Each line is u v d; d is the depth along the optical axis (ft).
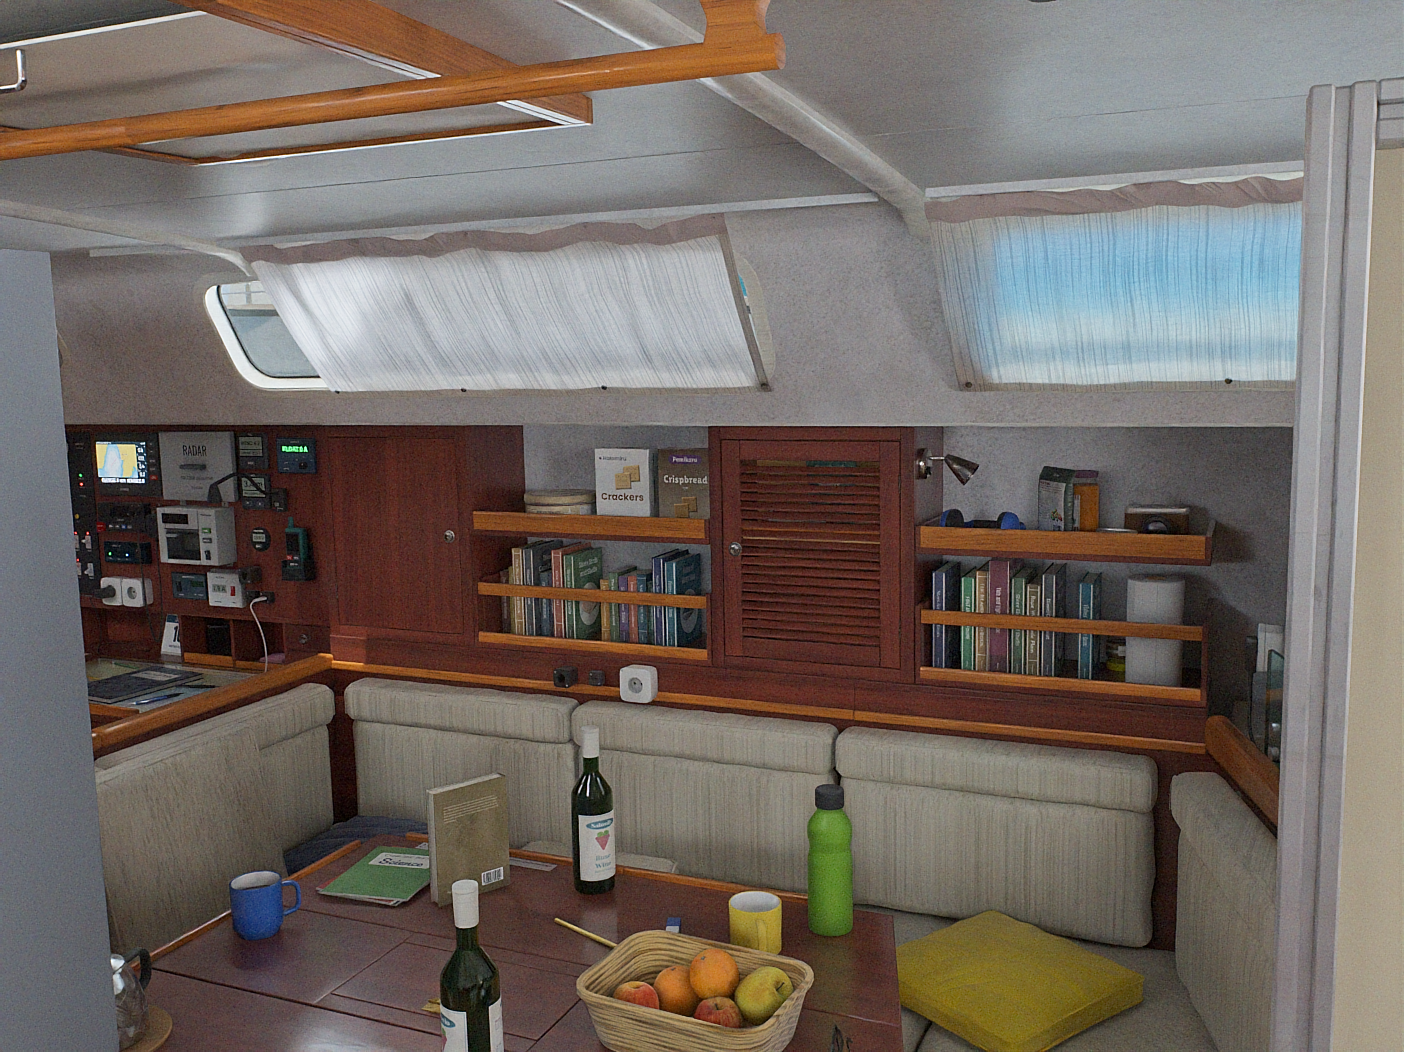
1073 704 8.706
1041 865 8.632
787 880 9.437
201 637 12.687
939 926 9.012
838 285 8.244
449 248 8.712
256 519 11.875
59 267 10.535
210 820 9.022
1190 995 7.671
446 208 7.955
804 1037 5.888
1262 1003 6.307
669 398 9.299
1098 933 8.557
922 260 7.932
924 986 7.723
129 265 10.270
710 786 9.581
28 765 4.380
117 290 10.600
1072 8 4.133
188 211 8.140
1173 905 8.625
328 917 7.275
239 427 11.805
